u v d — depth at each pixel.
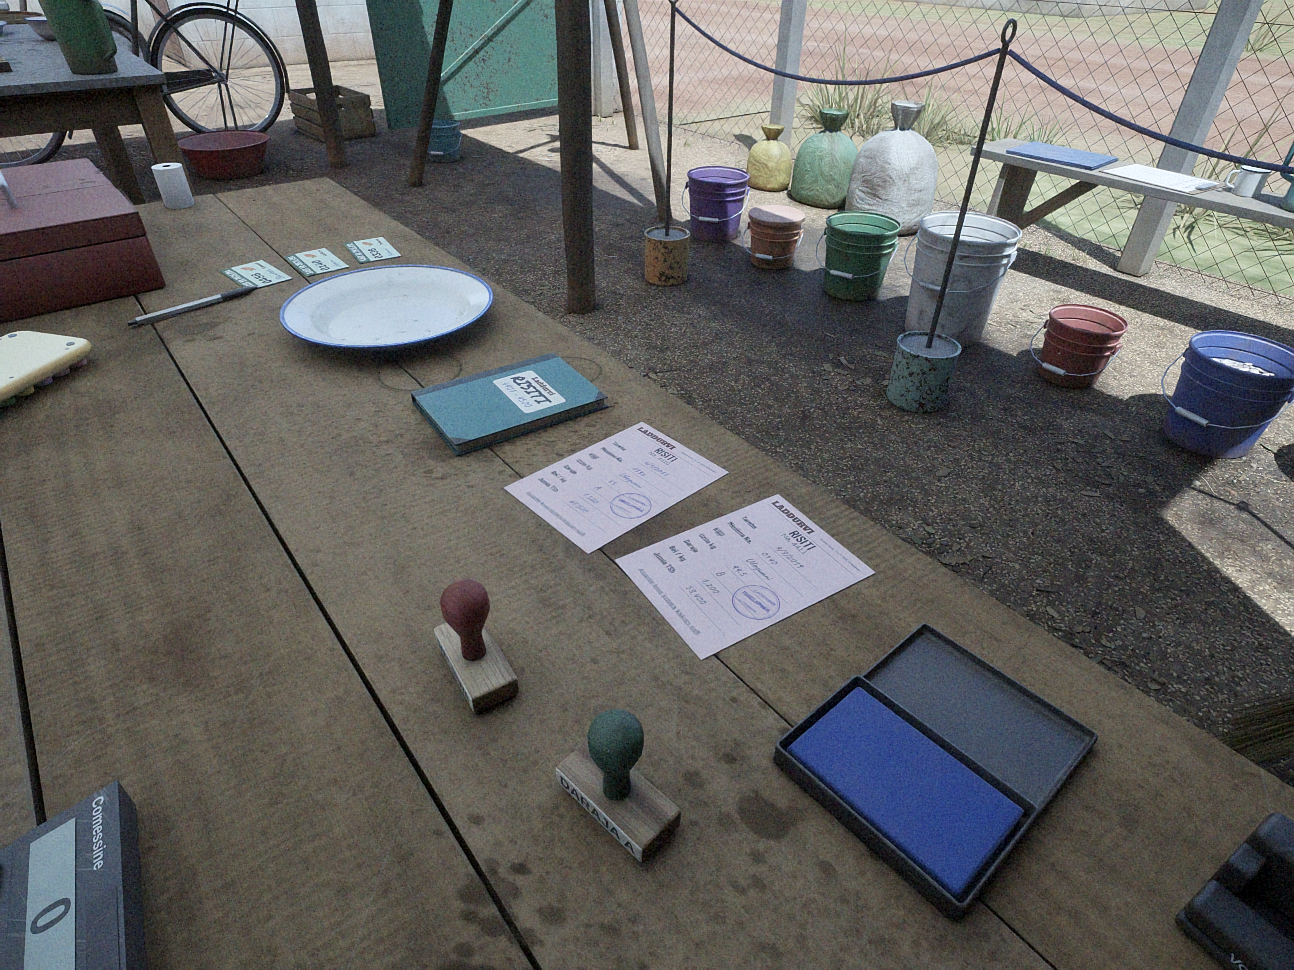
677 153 4.625
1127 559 1.684
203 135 4.123
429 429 0.662
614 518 0.565
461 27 4.722
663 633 0.475
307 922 0.335
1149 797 0.391
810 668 0.455
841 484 1.893
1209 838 0.374
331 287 0.858
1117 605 1.568
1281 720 1.198
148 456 0.622
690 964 0.324
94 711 0.422
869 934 0.335
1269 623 1.534
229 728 0.415
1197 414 1.989
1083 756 0.400
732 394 2.249
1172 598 1.588
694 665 0.455
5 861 0.342
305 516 0.562
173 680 0.439
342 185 3.941
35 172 0.968
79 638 0.464
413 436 0.652
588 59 2.253
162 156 1.984
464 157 4.454
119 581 0.505
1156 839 0.373
